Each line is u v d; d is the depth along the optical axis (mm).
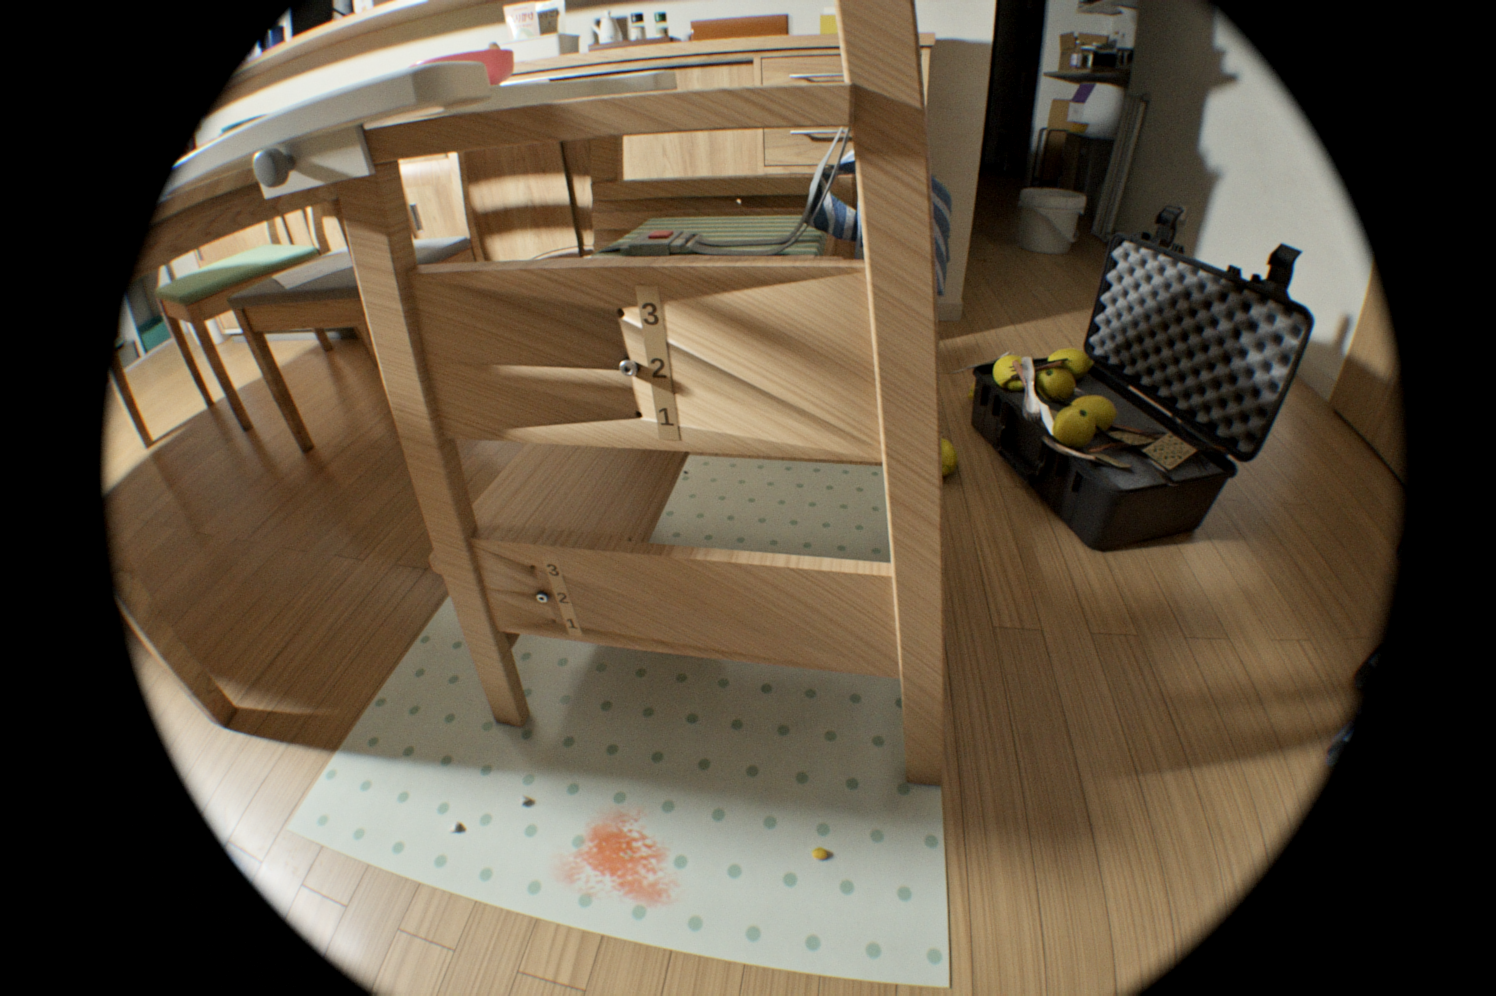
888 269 330
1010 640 830
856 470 1208
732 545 1028
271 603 936
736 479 1198
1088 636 825
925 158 293
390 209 361
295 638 870
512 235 1728
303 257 1510
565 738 727
